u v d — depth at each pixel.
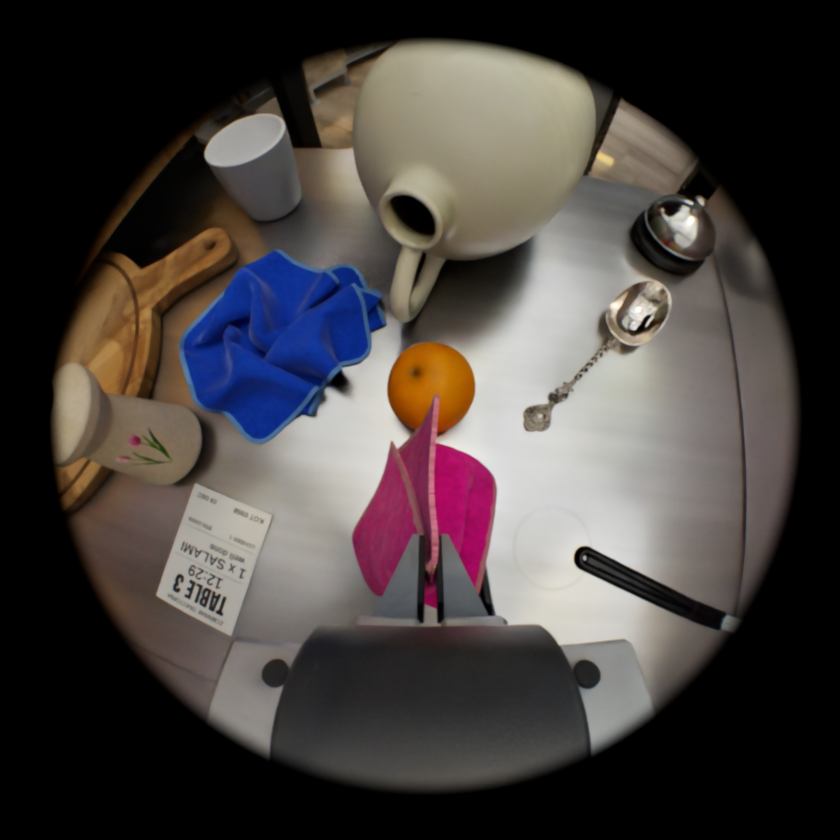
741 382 0.286
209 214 0.350
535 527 0.262
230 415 0.286
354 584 0.253
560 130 0.177
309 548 0.259
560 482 0.271
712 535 0.256
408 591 0.106
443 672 0.051
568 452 0.277
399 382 0.233
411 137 0.176
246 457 0.278
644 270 0.323
